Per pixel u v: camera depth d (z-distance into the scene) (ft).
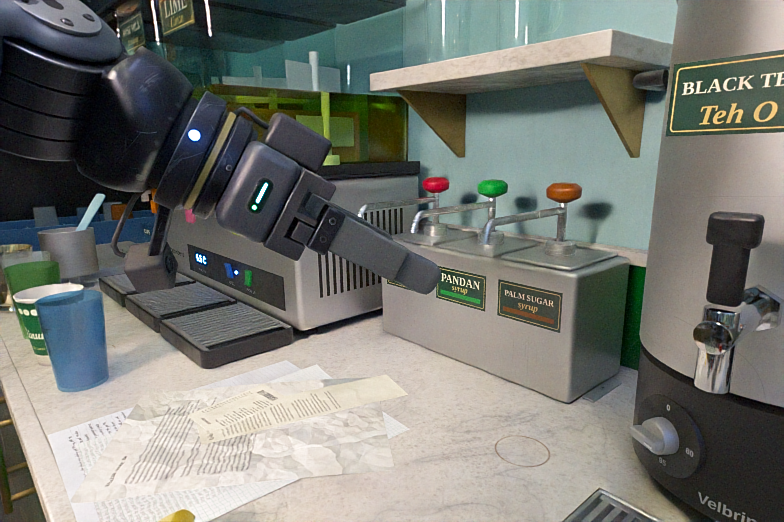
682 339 1.348
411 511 1.472
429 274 1.001
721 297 1.008
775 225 1.135
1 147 0.822
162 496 1.550
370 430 1.877
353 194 2.782
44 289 2.617
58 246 3.706
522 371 2.177
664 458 1.452
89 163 0.885
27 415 2.062
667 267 1.385
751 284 1.187
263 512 1.482
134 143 0.836
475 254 2.294
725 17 1.170
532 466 1.661
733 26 1.154
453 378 2.290
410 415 1.985
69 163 5.973
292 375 2.319
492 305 2.238
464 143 2.932
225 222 0.844
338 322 3.040
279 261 2.750
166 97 0.844
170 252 1.092
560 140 2.500
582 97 2.384
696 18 1.253
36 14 0.756
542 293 2.033
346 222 0.909
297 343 2.729
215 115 0.889
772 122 1.107
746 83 1.129
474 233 2.735
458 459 1.707
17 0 0.752
